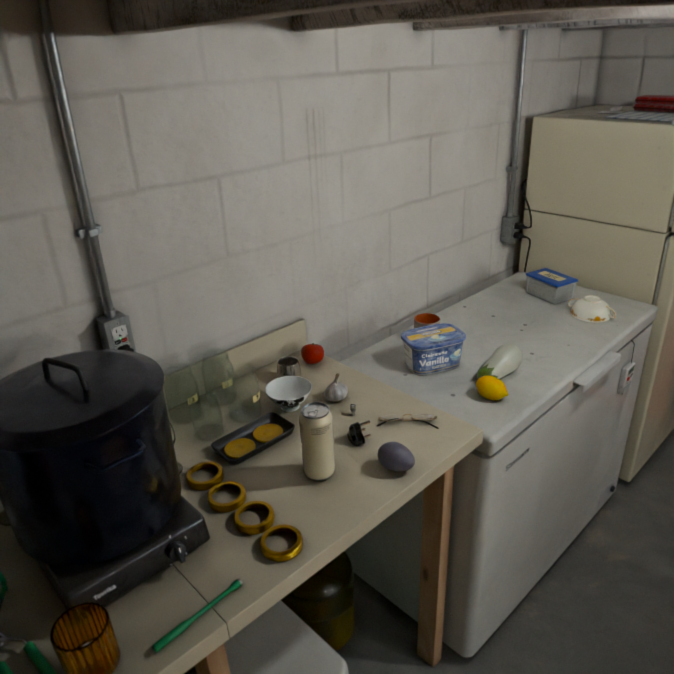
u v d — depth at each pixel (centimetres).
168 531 97.7
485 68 194.7
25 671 82.0
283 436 129.9
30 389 90.2
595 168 202.6
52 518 85.0
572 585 195.3
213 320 147.1
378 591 191.7
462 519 149.1
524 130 223.1
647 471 245.7
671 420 255.6
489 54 194.0
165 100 121.6
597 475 204.4
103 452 83.4
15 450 78.7
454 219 207.6
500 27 193.0
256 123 138.9
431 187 193.0
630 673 166.0
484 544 149.2
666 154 184.5
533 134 215.1
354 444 127.5
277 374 152.1
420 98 176.6
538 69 217.7
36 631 88.1
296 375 151.3
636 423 222.9
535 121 212.8
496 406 144.9
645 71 238.5
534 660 171.6
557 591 193.4
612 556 205.6
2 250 108.1
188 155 129.0
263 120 140.0
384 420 134.6
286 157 148.0
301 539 101.6
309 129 150.5
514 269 249.5
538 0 94.5
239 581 94.4
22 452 79.1
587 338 176.0
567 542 203.0
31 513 85.0
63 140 109.9
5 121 102.1
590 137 200.3
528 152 229.8
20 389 90.6
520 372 159.4
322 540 103.4
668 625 179.4
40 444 79.2
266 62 135.8
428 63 174.5
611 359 167.6
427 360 157.7
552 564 198.1
